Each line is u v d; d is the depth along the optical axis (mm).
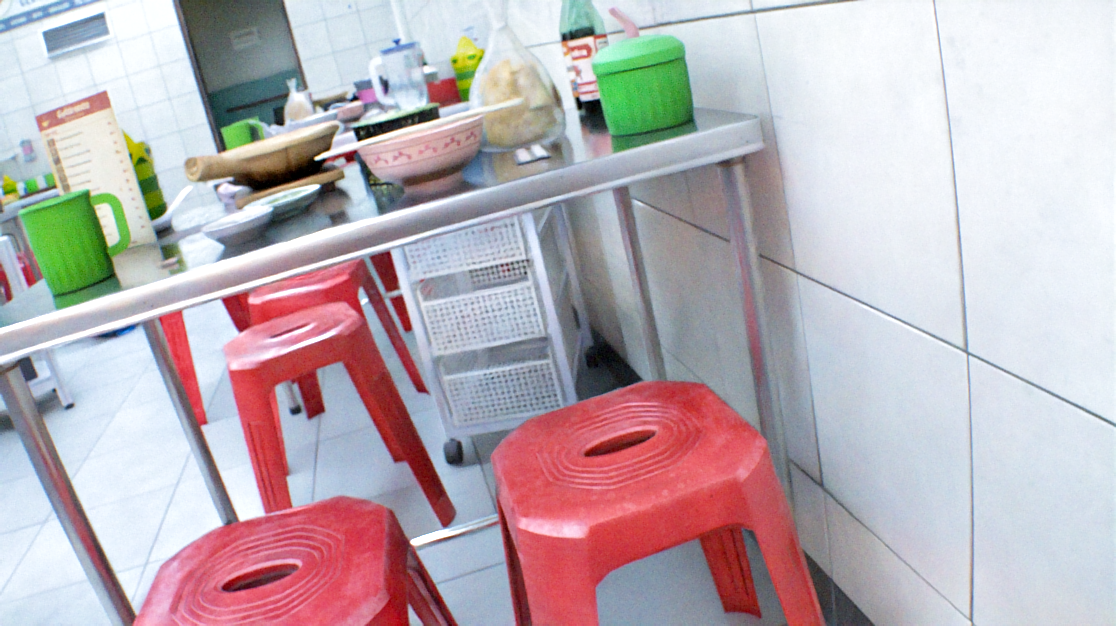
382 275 2863
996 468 669
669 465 831
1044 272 554
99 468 2338
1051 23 479
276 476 1507
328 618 705
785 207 940
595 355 2214
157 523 1924
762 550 804
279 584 776
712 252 1210
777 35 836
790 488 1044
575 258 2213
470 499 1733
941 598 813
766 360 985
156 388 2960
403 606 770
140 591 1638
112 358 3529
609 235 1782
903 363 779
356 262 2075
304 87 7234
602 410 981
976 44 555
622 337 1940
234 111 8407
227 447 2285
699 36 1029
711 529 787
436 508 1636
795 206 913
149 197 1213
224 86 8320
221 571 820
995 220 592
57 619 1586
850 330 867
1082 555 579
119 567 1752
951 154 625
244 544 862
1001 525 680
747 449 824
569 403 1837
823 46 758
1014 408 627
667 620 1246
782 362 1071
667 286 1477
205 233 855
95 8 6631
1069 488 580
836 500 1021
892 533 889
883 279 775
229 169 1030
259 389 1483
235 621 729
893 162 704
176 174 7151
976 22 548
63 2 6547
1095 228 494
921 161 664
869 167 744
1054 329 558
